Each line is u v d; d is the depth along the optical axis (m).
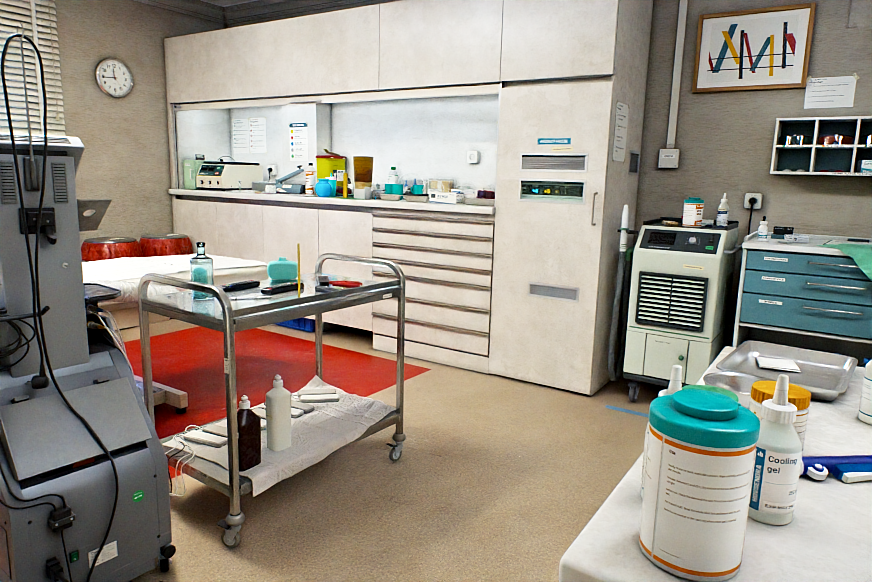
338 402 2.614
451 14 3.520
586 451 2.709
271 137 5.265
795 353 1.323
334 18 3.984
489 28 3.403
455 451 2.675
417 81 3.704
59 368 1.703
